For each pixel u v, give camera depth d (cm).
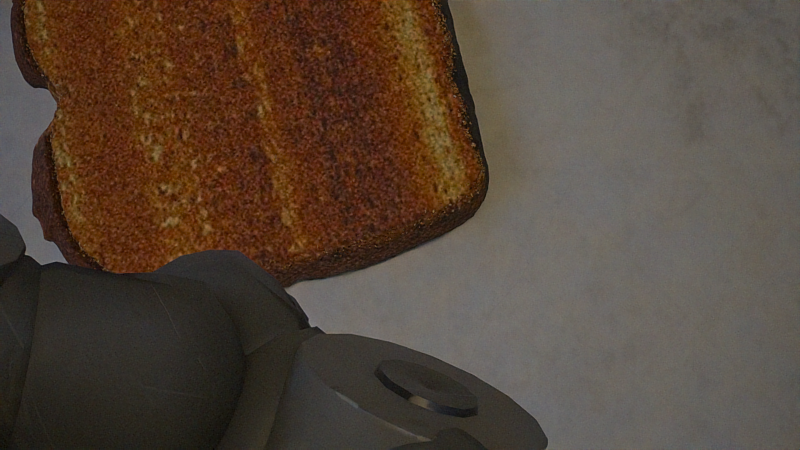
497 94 27.3
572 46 27.6
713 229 26.8
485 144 27.1
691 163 27.1
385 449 6.5
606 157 27.1
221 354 7.3
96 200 25.4
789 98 27.4
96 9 26.3
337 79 26.0
